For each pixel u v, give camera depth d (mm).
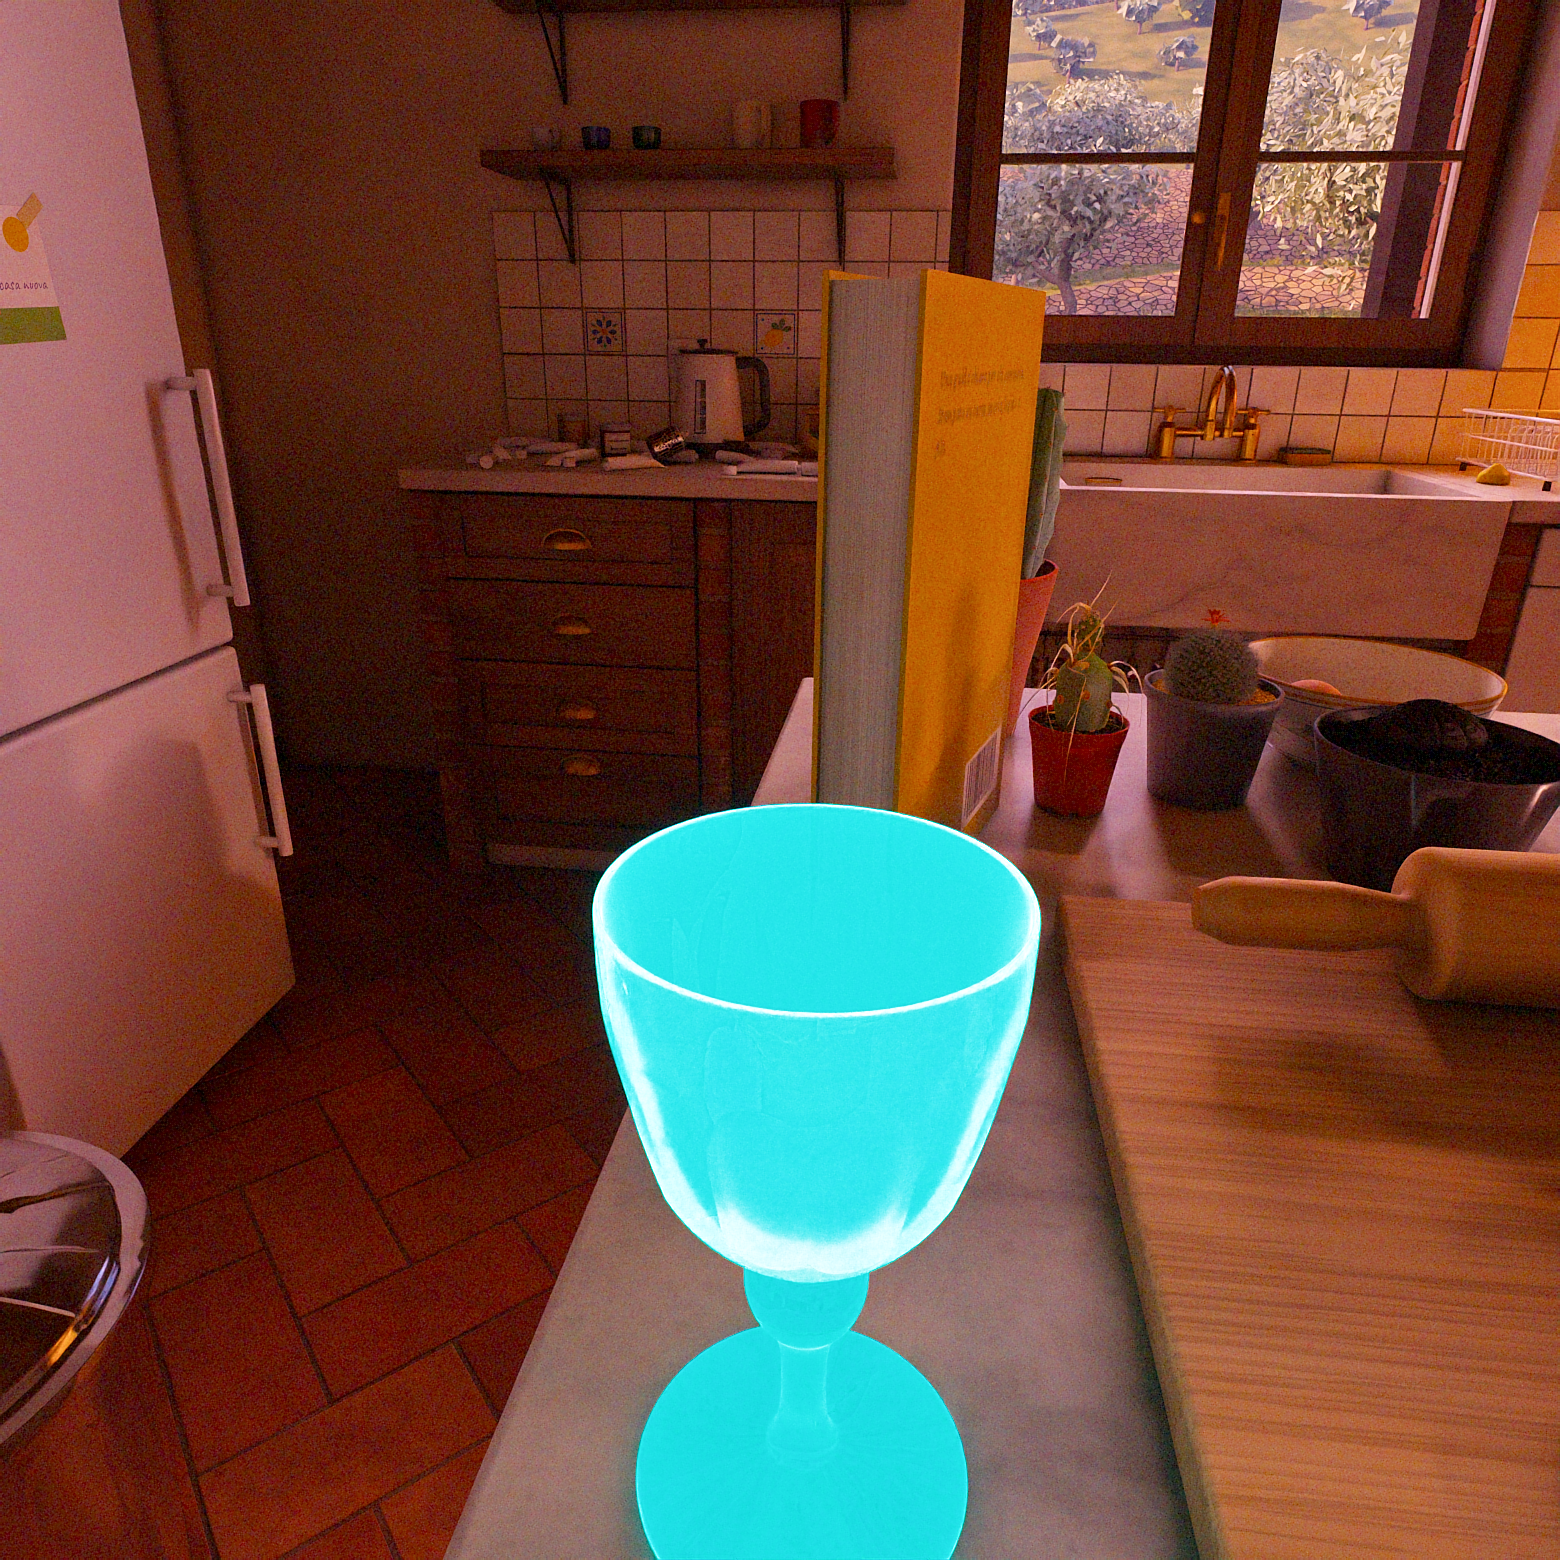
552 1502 244
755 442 2504
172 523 1588
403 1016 1972
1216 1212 304
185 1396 1264
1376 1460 237
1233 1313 273
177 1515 973
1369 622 1991
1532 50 2314
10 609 1315
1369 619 1989
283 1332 1346
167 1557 935
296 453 2791
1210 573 1994
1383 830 494
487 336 2624
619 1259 309
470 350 2641
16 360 1303
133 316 1487
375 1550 1106
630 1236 317
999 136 2469
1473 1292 280
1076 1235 320
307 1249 1468
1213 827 591
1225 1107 346
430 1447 1209
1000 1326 290
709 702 2270
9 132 1274
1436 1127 339
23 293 1306
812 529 2094
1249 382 2439
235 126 2524
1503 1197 311
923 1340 285
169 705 1605
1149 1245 293
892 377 383
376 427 2740
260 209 2584
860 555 410
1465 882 380
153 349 1529
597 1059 1862
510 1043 1902
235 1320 1362
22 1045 1373
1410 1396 252
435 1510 1145
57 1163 925
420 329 2638
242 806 1794
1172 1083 357
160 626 1576
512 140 2460
